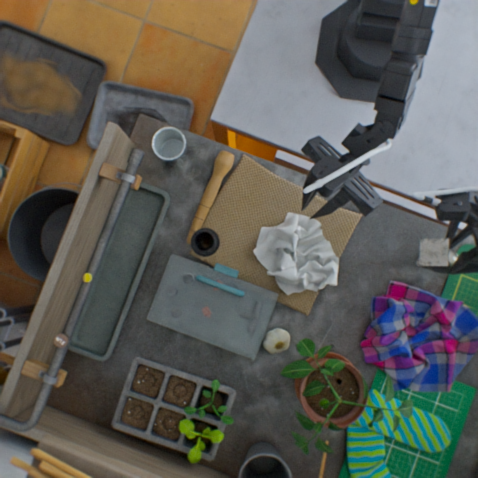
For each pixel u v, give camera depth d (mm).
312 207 1069
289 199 1069
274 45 1112
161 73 1960
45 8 1972
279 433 1051
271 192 1071
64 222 1929
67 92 1948
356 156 882
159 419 1005
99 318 1058
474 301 1058
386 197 1614
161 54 1963
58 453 548
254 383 1055
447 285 1060
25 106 1951
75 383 1056
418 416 1038
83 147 1948
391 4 927
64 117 1949
